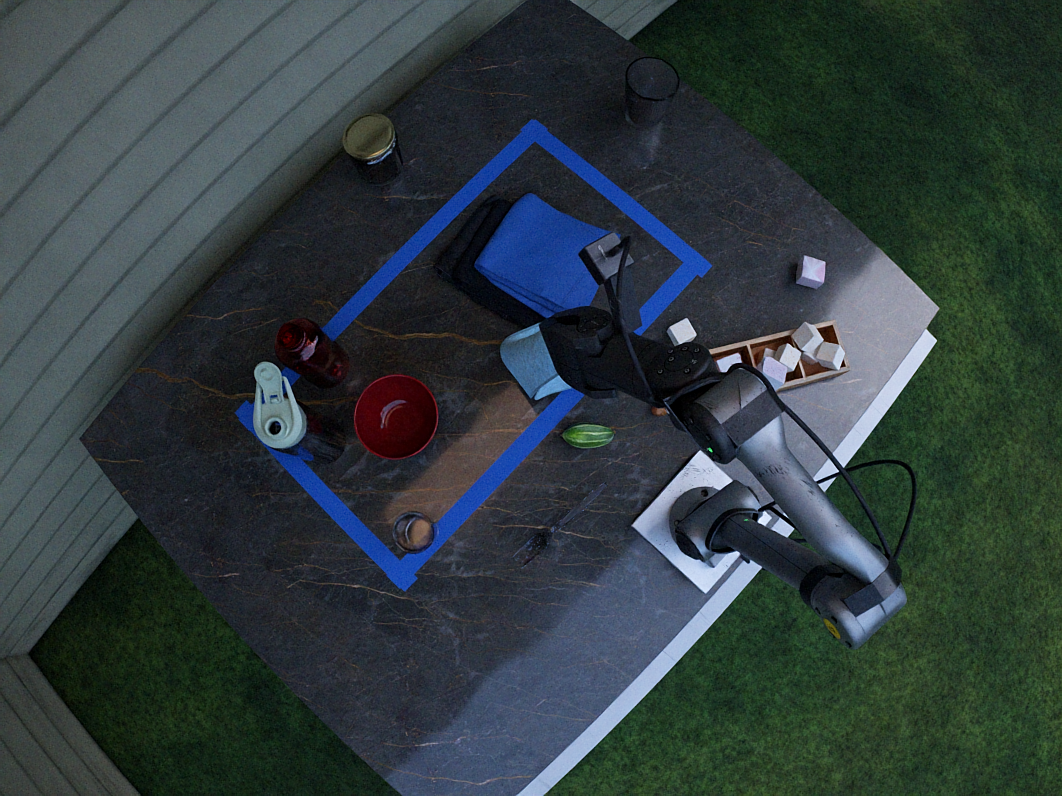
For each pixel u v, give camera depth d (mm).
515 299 1161
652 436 1140
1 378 1069
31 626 1780
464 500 1130
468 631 1097
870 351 1154
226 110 1082
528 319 1166
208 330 1185
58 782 1534
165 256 1245
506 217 1170
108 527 1792
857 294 1170
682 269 1182
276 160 1302
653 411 1129
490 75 1250
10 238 884
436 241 1199
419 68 1435
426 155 1226
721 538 947
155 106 947
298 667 1092
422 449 1087
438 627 1099
